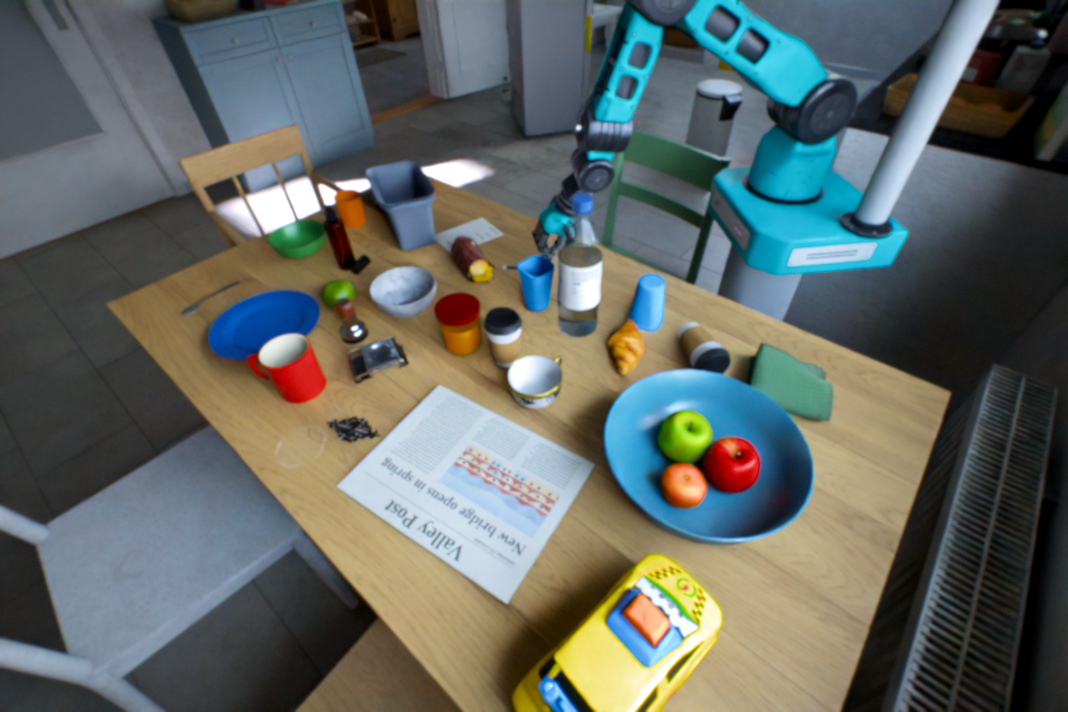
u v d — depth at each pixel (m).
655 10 0.743
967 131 1.253
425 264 1.175
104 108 2.614
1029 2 2.271
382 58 5.107
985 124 1.220
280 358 0.881
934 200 1.334
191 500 1.066
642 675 0.475
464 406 0.853
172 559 0.975
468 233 1.269
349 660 0.844
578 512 0.719
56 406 1.853
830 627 0.604
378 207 1.377
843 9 4.155
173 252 2.589
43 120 2.475
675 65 4.720
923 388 0.869
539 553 0.673
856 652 0.585
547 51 3.212
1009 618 0.612
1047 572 0.678
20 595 1.367
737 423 0.791
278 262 1.195
